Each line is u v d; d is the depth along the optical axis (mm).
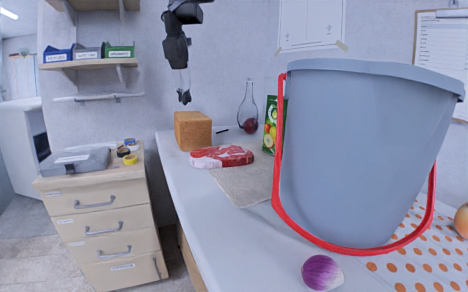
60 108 605
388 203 183
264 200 356
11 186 1029
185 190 378
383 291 153
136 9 610
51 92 564
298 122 256
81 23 540
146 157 878
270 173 468
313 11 670
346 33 566
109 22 598
